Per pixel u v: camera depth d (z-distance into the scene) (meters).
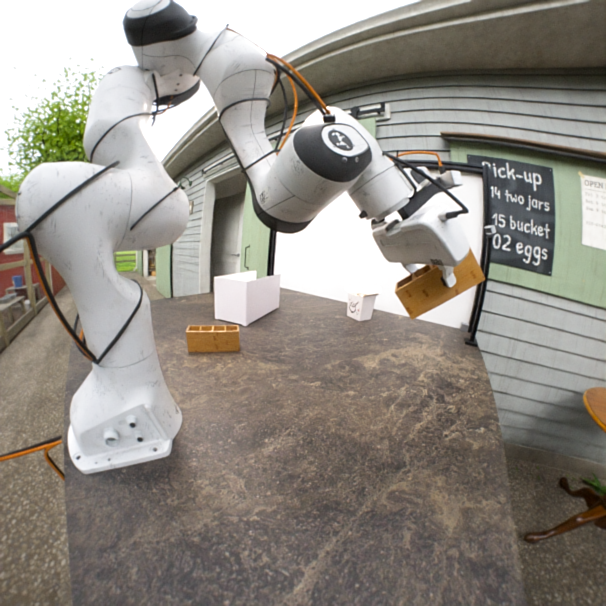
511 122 0.589
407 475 0.214
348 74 1.029
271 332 0.727
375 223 0.374
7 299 1.022
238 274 0.910
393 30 0.548
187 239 3.080
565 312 0.592
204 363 0.477
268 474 0.219
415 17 0.416
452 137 0.871
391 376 0.498
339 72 1.019
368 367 0.542
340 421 0.341
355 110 1.126
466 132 0.728
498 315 0.885
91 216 0.126
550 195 0.555
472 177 0.754
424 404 0.381
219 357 0.518
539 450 0.604
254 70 0.179
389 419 0.344
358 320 0.942
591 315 0.467
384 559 0.095
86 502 0.079
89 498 0.085
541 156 0.530
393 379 0.484
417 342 0.724
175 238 0.276
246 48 0.153
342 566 0.093
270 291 0.919
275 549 0.111
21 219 0.066
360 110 1.159
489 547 0.072
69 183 0.094
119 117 0.134
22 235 0.065
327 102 1.320
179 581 0.054
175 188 0.236
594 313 0.454
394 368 0.539
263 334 0.703
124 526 0.080
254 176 0.285
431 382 0.464
